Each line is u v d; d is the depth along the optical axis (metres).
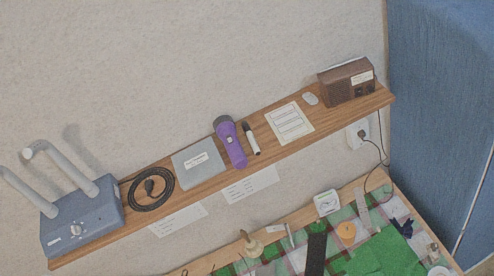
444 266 1.175
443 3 0.782
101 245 0.966
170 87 0.959
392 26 1.017
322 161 1.398
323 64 1.087
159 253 1.427
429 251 1.158
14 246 1.129
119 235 0.964
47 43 0.765
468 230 1.199
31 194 0.917
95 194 0.991
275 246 1.436
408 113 1.198
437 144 1.093
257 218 1.497
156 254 1.425
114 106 0.935
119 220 0.952
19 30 0.720
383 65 1.177
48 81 0.823
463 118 0.893
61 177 1.019
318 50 1.046
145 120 0.999
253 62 0.998
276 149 0.993
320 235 1.389
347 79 0.957
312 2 0.935
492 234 1.400
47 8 0.715
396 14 0.969
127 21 0.803
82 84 0.862
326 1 0.946
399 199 1.399
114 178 1.055
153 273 1.509
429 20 0.842
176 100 0.992
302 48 1.023
